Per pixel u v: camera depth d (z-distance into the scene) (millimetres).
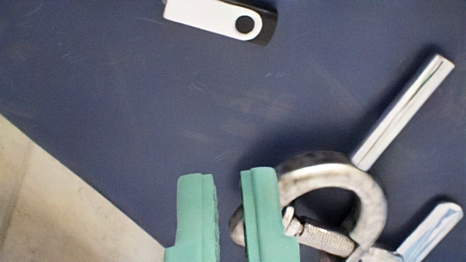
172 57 359
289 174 377
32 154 566
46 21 345
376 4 348
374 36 358
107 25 347
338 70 368
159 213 423
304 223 405
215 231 202
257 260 188
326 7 346
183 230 201
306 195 418
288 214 387
